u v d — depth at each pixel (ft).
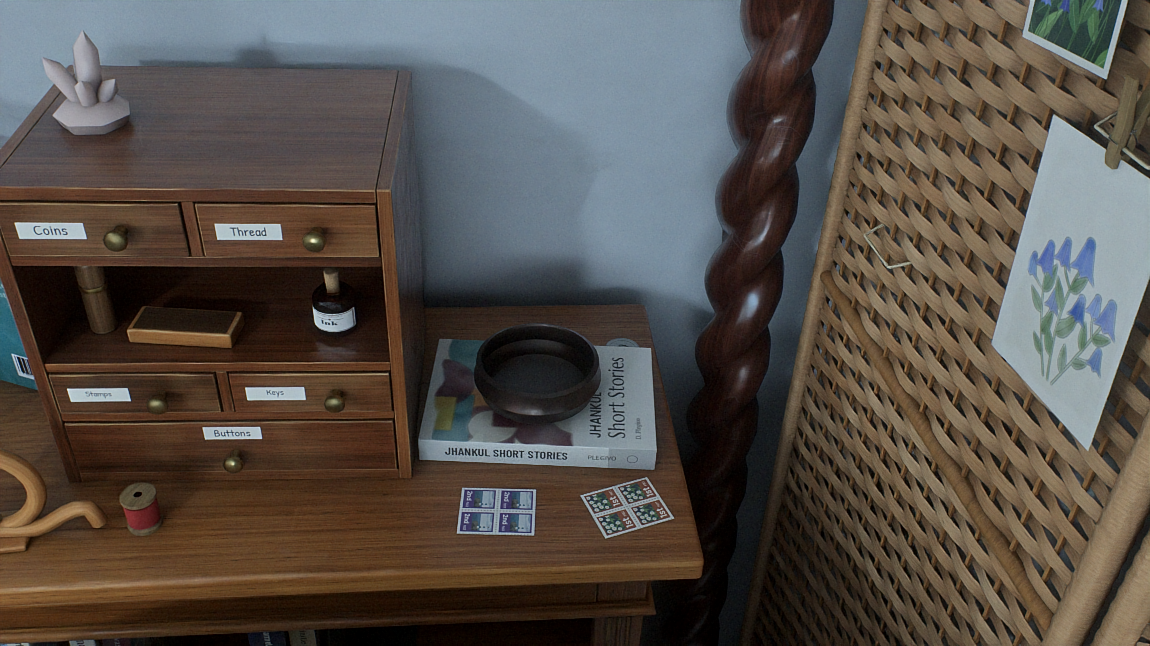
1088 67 1.815
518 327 2.998
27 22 2.875
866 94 2.760
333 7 2.915
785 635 3.681
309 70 2.767
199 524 2.631
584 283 3.518
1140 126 1.709
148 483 2.599
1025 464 2.167
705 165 3.295
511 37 3.005
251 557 2.553
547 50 3.036
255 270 2.852
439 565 2.554
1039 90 2.026
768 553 3.779
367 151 2.420
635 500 2.748
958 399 2.417
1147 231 1.692
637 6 2.982
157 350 2.562
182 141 2.424
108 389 2.551
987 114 2.230
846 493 3.046
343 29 2.953
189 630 2.724
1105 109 1.845
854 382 2.945
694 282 3.552
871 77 2.733
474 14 2.958
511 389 2.774
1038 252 1.986
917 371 2.602
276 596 2.698
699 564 2.604
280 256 2.361
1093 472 1.952
